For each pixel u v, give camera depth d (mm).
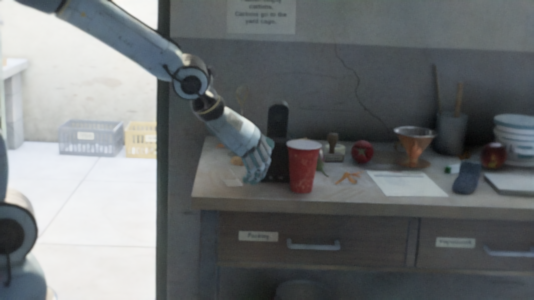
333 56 2133
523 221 1666
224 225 1652
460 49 2136
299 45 2122
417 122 2188
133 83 5352
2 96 3114
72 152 5119
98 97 5372
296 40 2119
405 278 2314
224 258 1672
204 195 1609
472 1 2103
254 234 1658
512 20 2119
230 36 2111
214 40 2113
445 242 1674
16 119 5184
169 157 2197
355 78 2150
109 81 5344
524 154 1969
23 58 5287
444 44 2132
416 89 2163
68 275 3203
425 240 1672
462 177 1732
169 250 2271
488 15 2114
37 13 5210
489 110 2184
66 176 4639
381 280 2314
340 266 1686
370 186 1732
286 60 2132
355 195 1658
